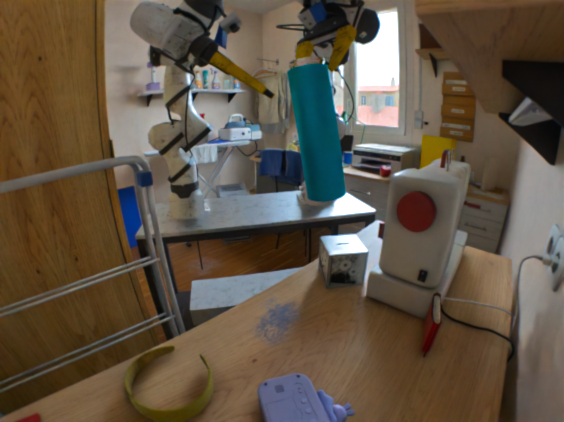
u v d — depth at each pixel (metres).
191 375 0.367
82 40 0.391
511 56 0.124
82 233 0.492
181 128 0.931
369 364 0.385
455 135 1.701
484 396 0.281
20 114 0.347
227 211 1.106
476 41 0.115
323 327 0.481
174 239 0.918
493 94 0.285
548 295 0.317
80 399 0.284
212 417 0.297
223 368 0.387
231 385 0.354
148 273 0.932
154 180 2.417
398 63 1.895
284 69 2.784
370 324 0.479
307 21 0.503
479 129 1.595
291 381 0.321
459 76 1.579
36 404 0.256
